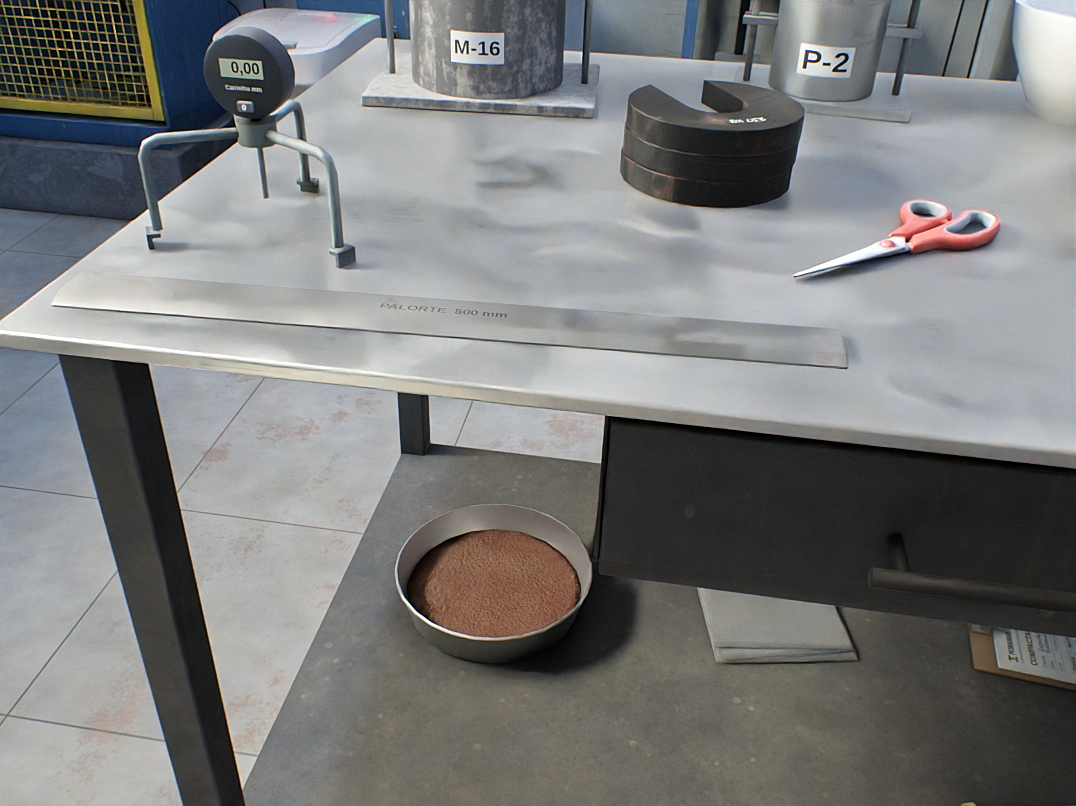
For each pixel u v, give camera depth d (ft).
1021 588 1.844
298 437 6.165
